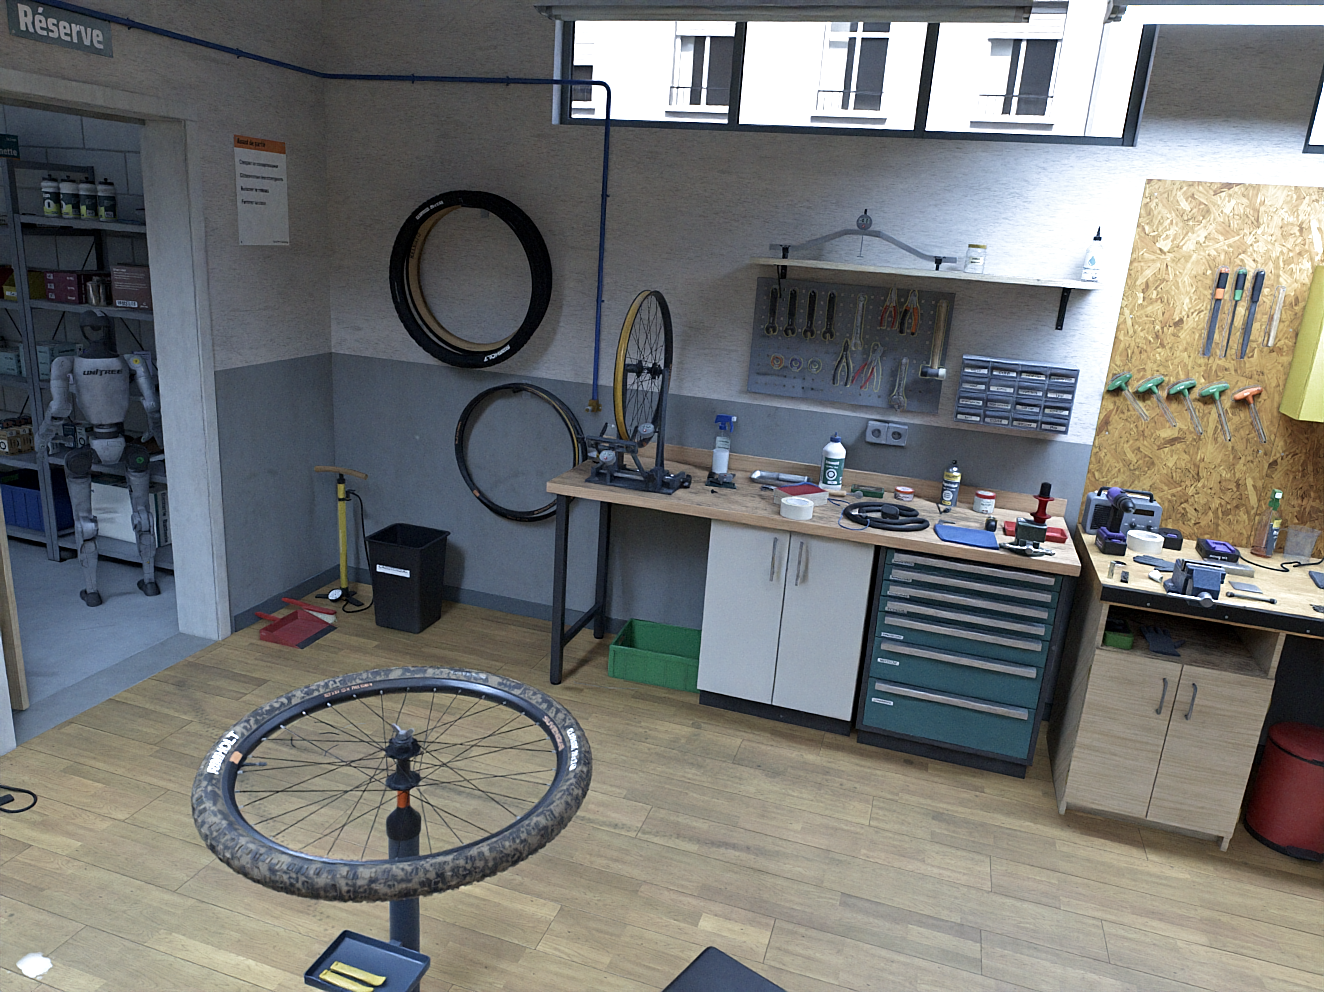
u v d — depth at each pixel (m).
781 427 3.800
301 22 3.872
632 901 2.586
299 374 4.182
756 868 2.756
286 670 3.727
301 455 4.277
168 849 2.662
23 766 2.994
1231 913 2.707
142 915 2.412
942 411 3.589
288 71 3.842
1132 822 3.103
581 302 3.935
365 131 4.050
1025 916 2.636
